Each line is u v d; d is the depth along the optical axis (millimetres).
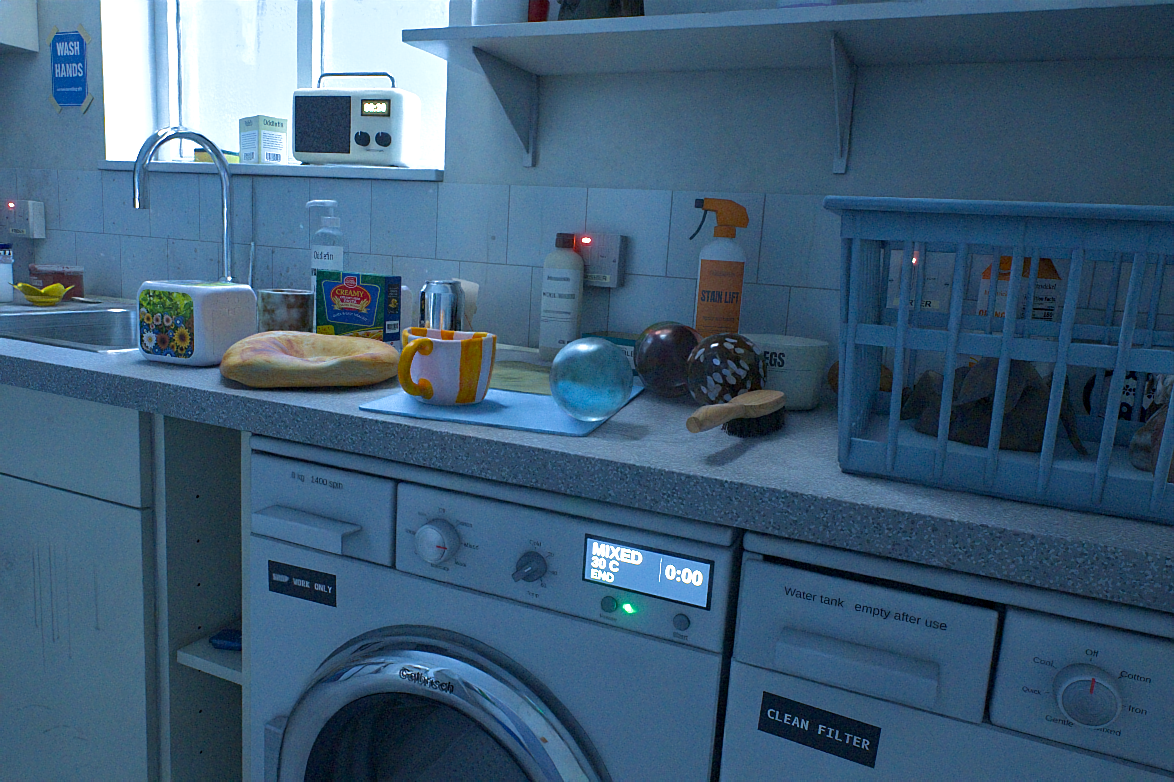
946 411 694
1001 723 675
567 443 789
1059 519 645
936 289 1141
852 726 729
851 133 1202
